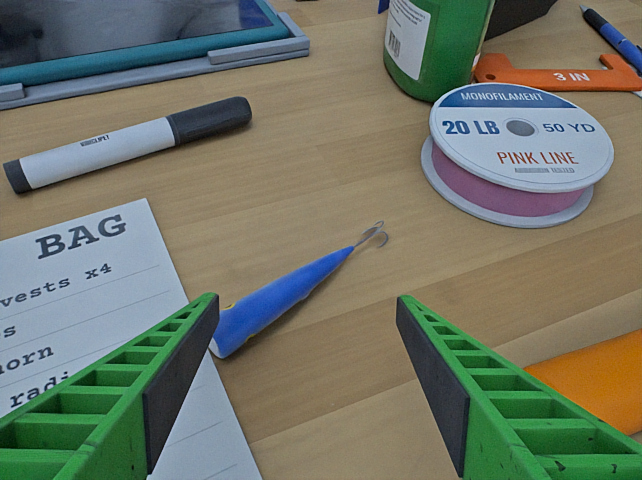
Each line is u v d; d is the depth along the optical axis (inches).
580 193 9.76
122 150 10.35
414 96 12.68
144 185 10.26
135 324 7.89
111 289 8.35
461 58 11.70
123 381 4.08
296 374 7.42
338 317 8.15
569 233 9.63
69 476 2.62
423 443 6.76
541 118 10.38
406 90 12.79
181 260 8.89
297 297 7.90
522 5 15.36
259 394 7.19
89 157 10.08
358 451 6.67
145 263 8.76
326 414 7.01
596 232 9.67
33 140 11.22
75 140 11.26
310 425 6.90
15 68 12.07
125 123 11.77
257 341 7.80
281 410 7.03
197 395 7.10
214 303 6.36
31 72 12.09
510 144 9.71
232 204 9.93
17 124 11.64
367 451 6.67
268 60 13.87
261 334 7.89
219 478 6.34
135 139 10.41
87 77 12.74
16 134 11.37
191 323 5.33
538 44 15.29
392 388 7.31
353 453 6.65
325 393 7.23
